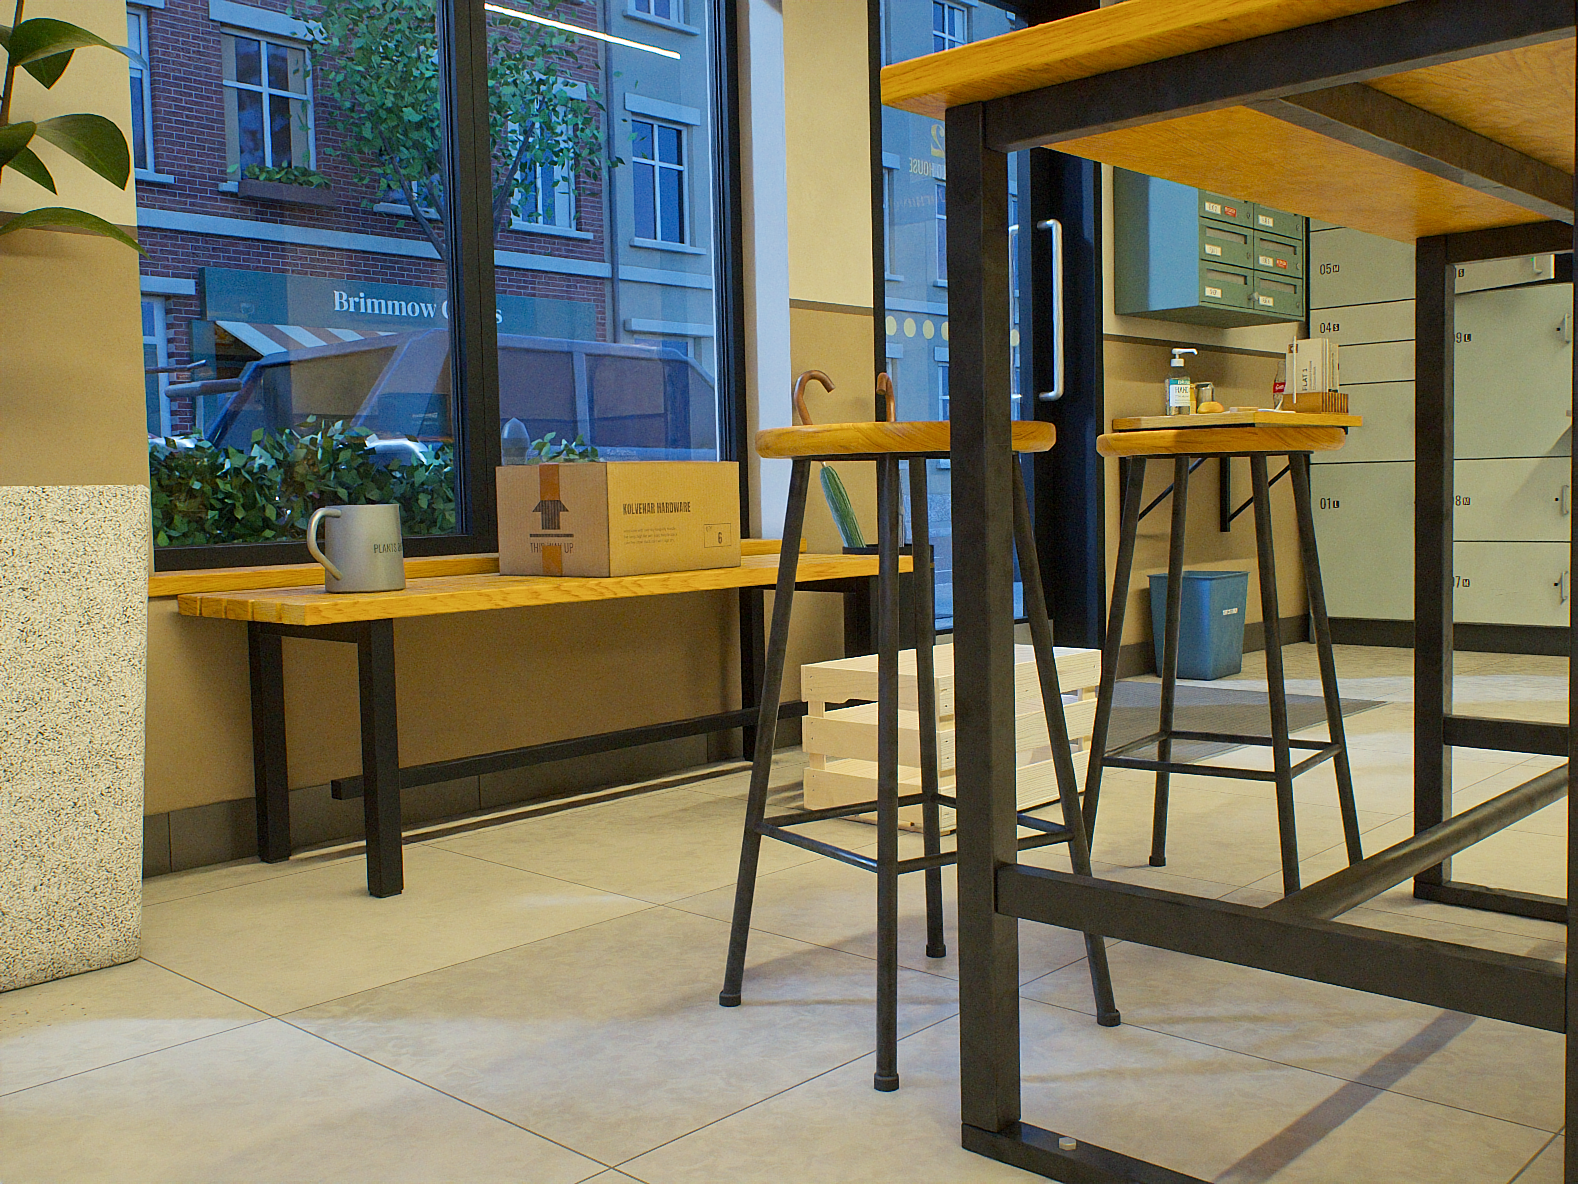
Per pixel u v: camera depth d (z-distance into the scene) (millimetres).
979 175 1279
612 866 2416
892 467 1548
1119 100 1189
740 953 1742
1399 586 5155
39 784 1866
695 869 2384
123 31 2352
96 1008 1792
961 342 1302
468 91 2988
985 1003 1329
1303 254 4778
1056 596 4557
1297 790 2877
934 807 1869
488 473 3048
